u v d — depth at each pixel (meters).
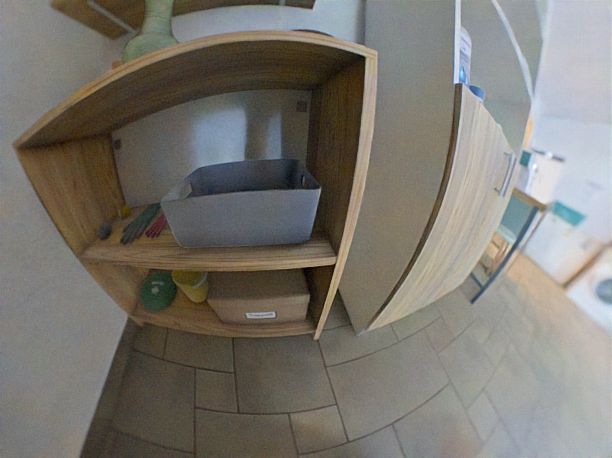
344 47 0.122
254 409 0.290
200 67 0.139
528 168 0.302
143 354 0.306
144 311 0.410
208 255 0.301
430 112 0.213
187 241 0.294
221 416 0.234
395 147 0.358
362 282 0.578
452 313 0.604
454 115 0.161
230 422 0.223
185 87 0.204
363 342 0.562
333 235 0.345
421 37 0.123
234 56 0.136
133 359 0.261
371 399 0.330
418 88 0.213
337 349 0.541
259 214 0.294
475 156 0.200
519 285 0.602
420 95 0.217
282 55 0.155
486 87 0.236
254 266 0.304
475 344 0.389
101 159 0.236
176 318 0.452
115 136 0.274
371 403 0.315
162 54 0.070
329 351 0.534
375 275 0.497
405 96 0.261
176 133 0.395
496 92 0.215
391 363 0.455
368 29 0.243
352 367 0.466
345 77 0.203
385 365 0.453
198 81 0.198
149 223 0.366
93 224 0.234
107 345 0.186
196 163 0.484
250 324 0.520
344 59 0.157
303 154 0.559
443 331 0.527
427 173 0.272
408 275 0.352
